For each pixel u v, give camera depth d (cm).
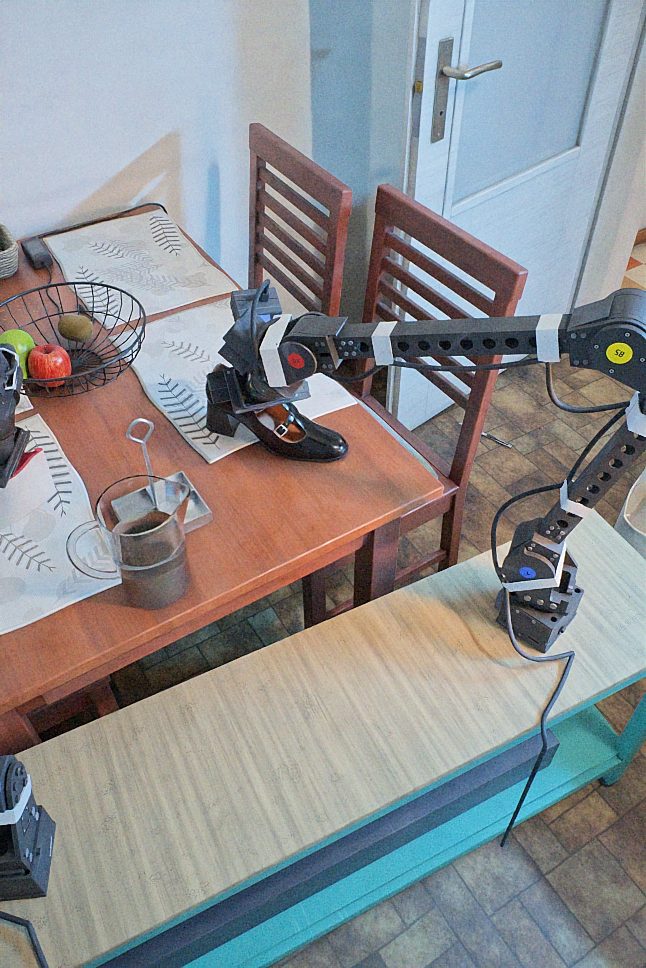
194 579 109.4
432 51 158.7
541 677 115.4
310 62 193.4
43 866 95.1
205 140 191.3
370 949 141.9
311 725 110.6
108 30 164.5
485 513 216.0
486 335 89.3
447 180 183.9
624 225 257.5
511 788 147.3
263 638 188.6
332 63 196.8
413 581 200.0
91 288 147.9
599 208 243.0
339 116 207.4
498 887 148.9
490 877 150.2
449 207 189.9
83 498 120.2
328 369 100.3
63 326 143.9
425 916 145.6
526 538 108.8
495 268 132.2
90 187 183.2
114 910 94.1
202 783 104.9
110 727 110.7
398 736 109.2
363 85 205.4
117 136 179.3
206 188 199.5
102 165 181.5
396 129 219.8
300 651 119.0
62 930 92.7
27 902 94.9
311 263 170.0
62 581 109.2
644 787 162.0
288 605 195.2
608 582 127.4
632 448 95.7
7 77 159.8
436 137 172.7
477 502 218.9
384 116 215.0
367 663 117.4
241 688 114.8
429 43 157.0
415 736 109.2
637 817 157.8
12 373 99.6
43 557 112.3
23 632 103.6
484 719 110.9
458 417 244.3
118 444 129.1
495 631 121.1
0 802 86.5
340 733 109.7
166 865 97.7
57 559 112.0
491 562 130.6
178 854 98.6
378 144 219.7
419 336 93.0
